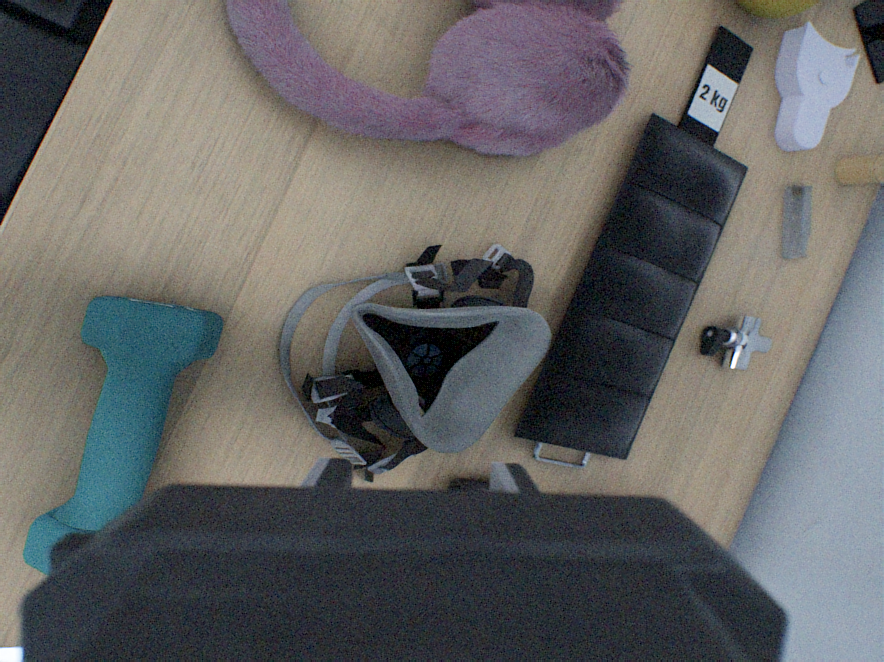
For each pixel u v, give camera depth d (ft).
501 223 1.536
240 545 0.352
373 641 0.277
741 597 0.365
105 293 1.188
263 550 0.351
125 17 1.133
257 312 1.314
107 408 1.105
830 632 1.838
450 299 1.506
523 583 0.330
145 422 1.118
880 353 2.022
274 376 1.350
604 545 0.362
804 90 1.838
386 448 1.492
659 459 1.894
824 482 2.005
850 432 2.002
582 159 1.610
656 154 1.624
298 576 0.328
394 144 1.388
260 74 1.248
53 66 2.608
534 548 0.359
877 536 1.838
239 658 0.260
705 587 0.363
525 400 1.648
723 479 2.035
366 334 1.214
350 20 1.307
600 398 1.651
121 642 0.268
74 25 2.567
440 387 1.472
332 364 1.396
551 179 1.579
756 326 1.889
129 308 1.052
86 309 1.178
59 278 1.151
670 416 1.888
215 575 0.325
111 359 1.096
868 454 1.938
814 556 1.945
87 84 1.124
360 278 1.393
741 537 2.139
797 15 1.869
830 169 2.038
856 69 2.021
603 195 1.657
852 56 1.932
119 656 0.259
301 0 1.259
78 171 1.139
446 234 1.476
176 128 1.198
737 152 1.844
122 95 1.150
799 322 2.082
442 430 1.293
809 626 1.883
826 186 2.041
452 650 0.273
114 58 1.136
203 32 1.192
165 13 1.160
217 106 1.223
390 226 1.412
